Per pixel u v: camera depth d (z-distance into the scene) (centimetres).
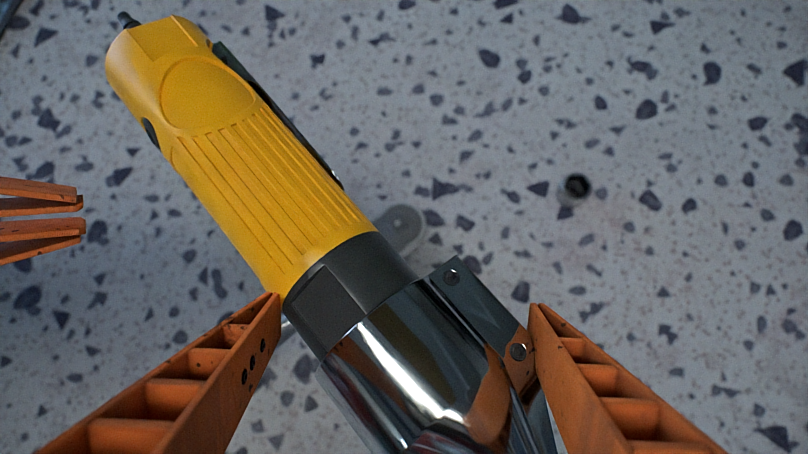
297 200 15.9
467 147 44.5
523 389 14.5
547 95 45.5
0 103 47.5
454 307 15.1
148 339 41.2
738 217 42.0
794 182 42.6
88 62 48.2
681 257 41.3
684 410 38.3
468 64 46.6
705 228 41.9
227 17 49.0
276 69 47.3
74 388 40.5
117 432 9.0
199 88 17.6
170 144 17.4
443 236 42.5
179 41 18.6
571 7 47.8
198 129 16.9
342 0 49.0
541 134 44.6
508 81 46.0
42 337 41.6
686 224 42.0
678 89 45.2
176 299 42.0
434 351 13.8
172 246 43.2
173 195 44.4
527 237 42.2
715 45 46.2
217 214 16.9
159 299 42.1
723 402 38.4
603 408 10.1
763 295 40.3
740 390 38.5
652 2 47.6
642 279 41.0
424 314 14.3
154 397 10.5
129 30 18.5
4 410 40.2
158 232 43.6
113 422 9.1
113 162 45.4
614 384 11.9
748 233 41.6
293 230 15.5
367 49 47.5
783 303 40.1
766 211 42.0
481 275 41.6
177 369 11.5
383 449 13.8
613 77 45.7
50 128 46.6
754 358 39.1
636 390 11.2
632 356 39.5
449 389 13.4
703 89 45.1
